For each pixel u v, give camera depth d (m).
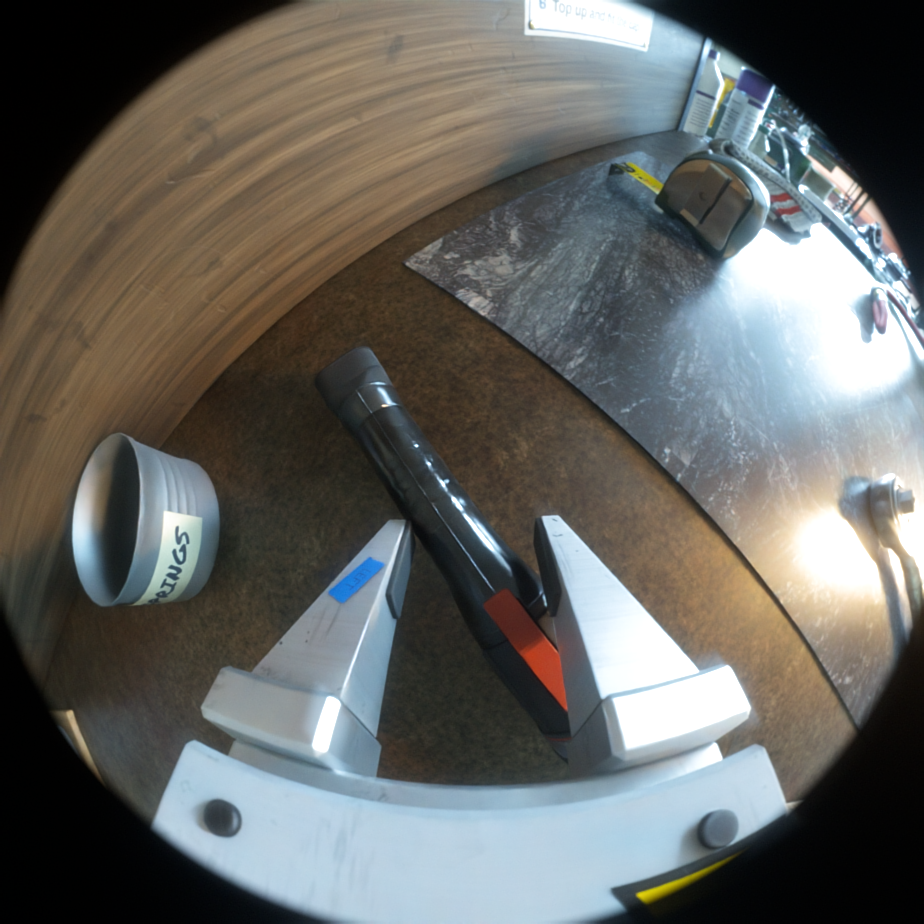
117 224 0.059
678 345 0.142
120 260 0.070
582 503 0.126
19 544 0.069
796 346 0.139
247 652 0.115
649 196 0.187
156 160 0.053
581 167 0.205
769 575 0.105
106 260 0.064
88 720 0.090
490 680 0.108
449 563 0.097
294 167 0.102
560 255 0.165
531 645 0.077
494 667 0.086
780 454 0.121
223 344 0.147
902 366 0.128
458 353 0.150
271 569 0.126
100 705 0.098
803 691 0.081
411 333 0.156
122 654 0.113
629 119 0.203
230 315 0.138
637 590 0.113
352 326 0.161
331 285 0.173
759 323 0.145
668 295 0.153
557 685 0.074
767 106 1.390
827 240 0.186
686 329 0.145
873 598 0.084
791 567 0.104
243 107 0.061
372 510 0.131
